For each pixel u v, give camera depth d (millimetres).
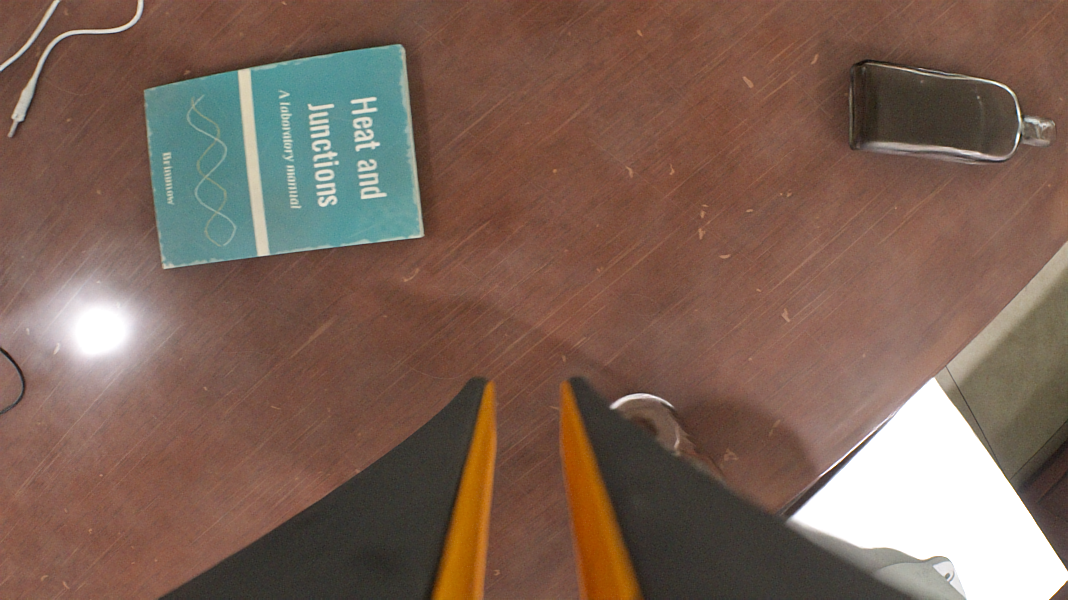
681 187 511
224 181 486
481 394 113
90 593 552
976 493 603
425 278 516
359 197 491
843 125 507
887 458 592
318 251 510
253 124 480
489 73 494
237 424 529
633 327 526
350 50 488
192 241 492
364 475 71
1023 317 1462
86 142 489
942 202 518
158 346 517
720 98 501
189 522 542
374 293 516
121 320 513
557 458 541
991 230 523
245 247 494
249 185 487
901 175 514
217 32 481
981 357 1473
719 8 490
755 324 529
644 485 68
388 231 495
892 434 588
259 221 491
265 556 50
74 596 553
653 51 495
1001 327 1464
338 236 495
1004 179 517
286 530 55
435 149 501
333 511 60
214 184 486
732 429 542
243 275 511
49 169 491
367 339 522
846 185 514
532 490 545
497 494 544
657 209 513
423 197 506
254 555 50
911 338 535
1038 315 1463
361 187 490
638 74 497
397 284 516
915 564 608
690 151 507
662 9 490
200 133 479
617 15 490
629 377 532
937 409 586
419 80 493
